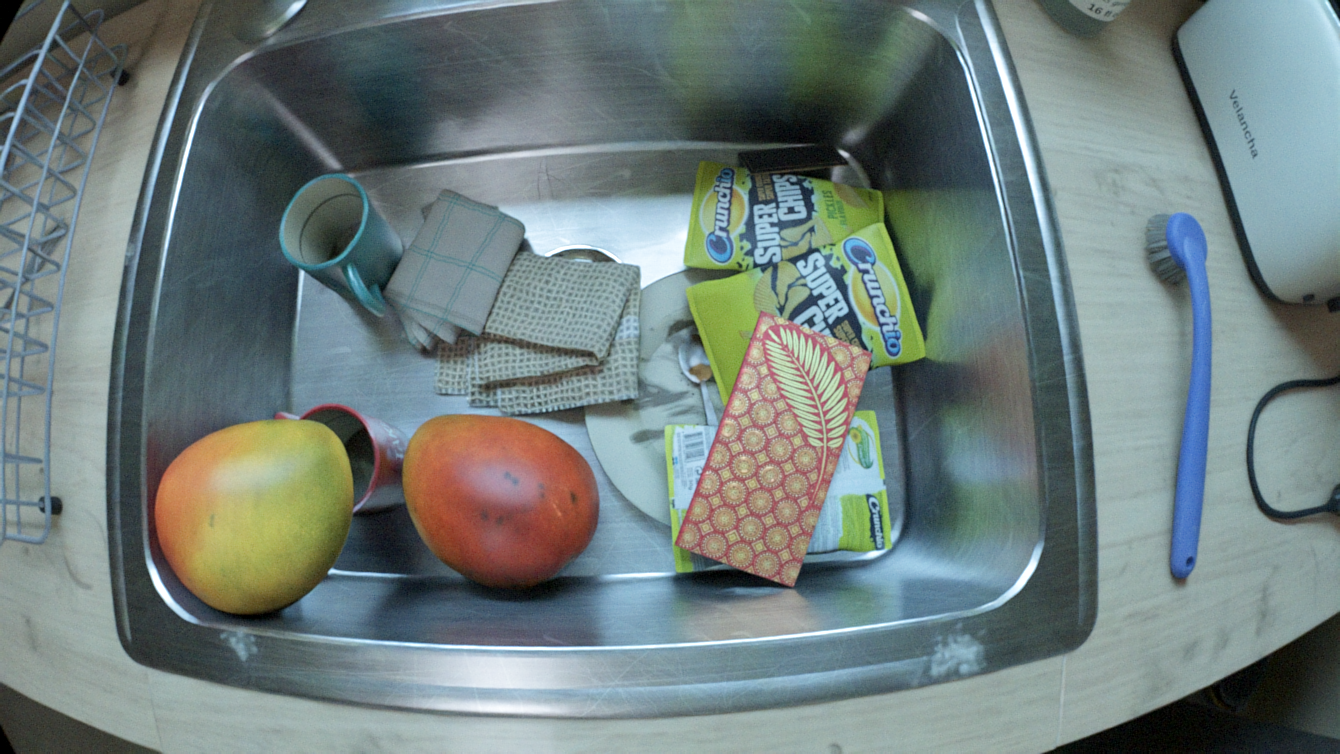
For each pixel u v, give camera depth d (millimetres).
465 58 442
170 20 387
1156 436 365
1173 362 375
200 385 399
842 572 506
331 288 507
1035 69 407
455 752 316
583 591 485
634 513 530
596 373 513
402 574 512
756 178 552
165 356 358
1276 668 1000
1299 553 357
